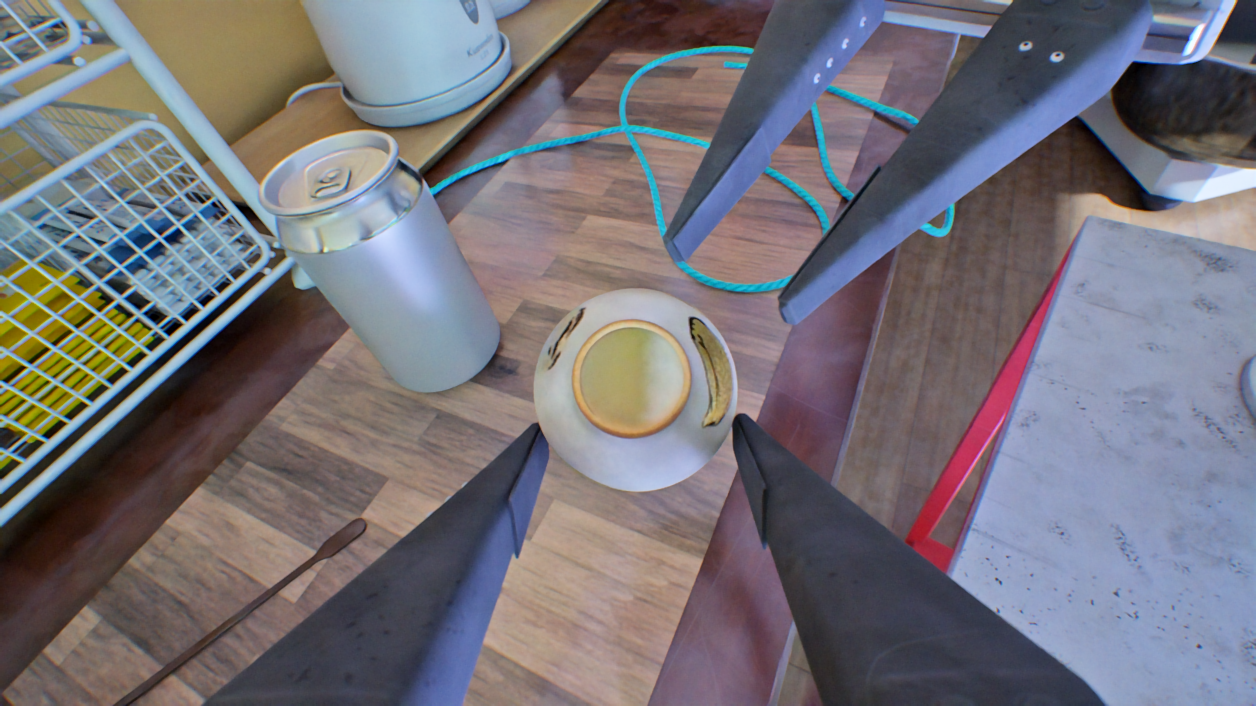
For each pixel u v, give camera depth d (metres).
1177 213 1.614
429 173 0.466
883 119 0.409
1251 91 1.265
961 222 1.732
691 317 0.155
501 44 0.560
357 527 0.264
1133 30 0.141
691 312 0.157
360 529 0.263
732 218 0.365
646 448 0.145
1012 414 0.395
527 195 0.421
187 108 0.303
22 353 0.280
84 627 0.257
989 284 1.563
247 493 0.290
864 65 0.460
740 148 0.179
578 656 0.216
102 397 0.305
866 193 0.153
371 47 0.461
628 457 0.146
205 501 0.291
